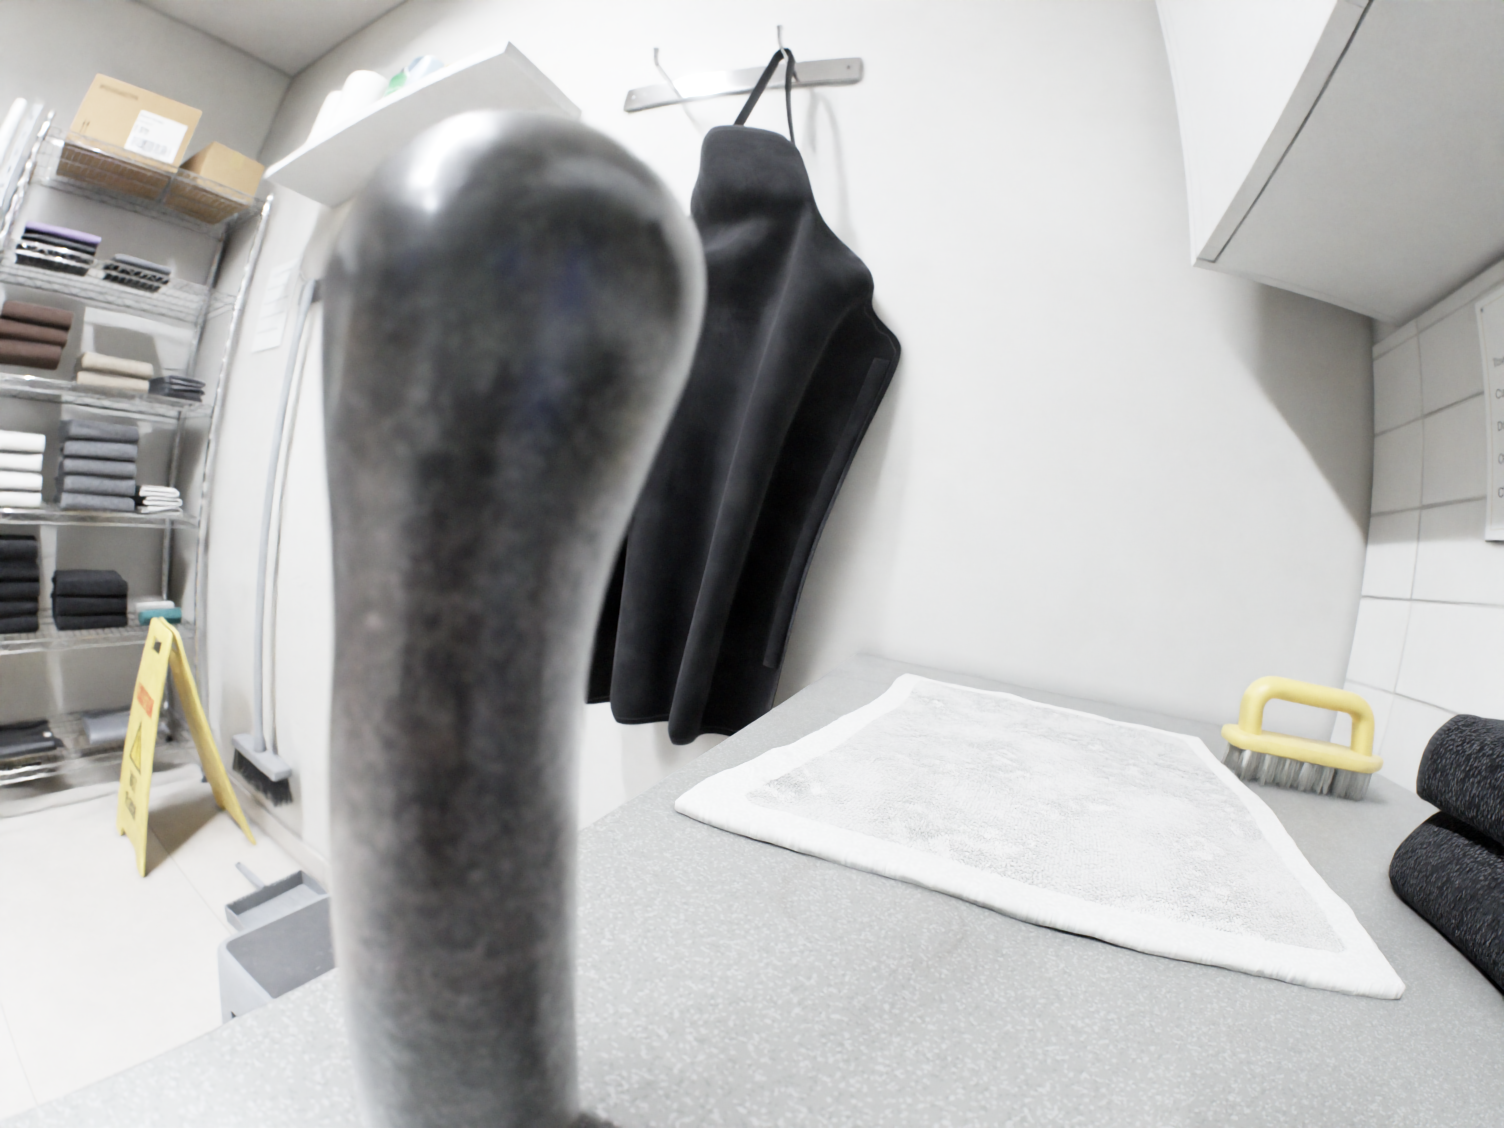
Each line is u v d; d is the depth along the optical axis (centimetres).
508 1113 6.0
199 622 141.0
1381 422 46.7
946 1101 10.3
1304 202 33.2
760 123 76.4
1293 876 19.6
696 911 17.1
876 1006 13.6
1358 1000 11.1
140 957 73.2
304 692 121.0
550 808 6.3
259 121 137.0
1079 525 64.3
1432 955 11.8
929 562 71.0
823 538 75.7
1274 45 22.7
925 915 18.3
